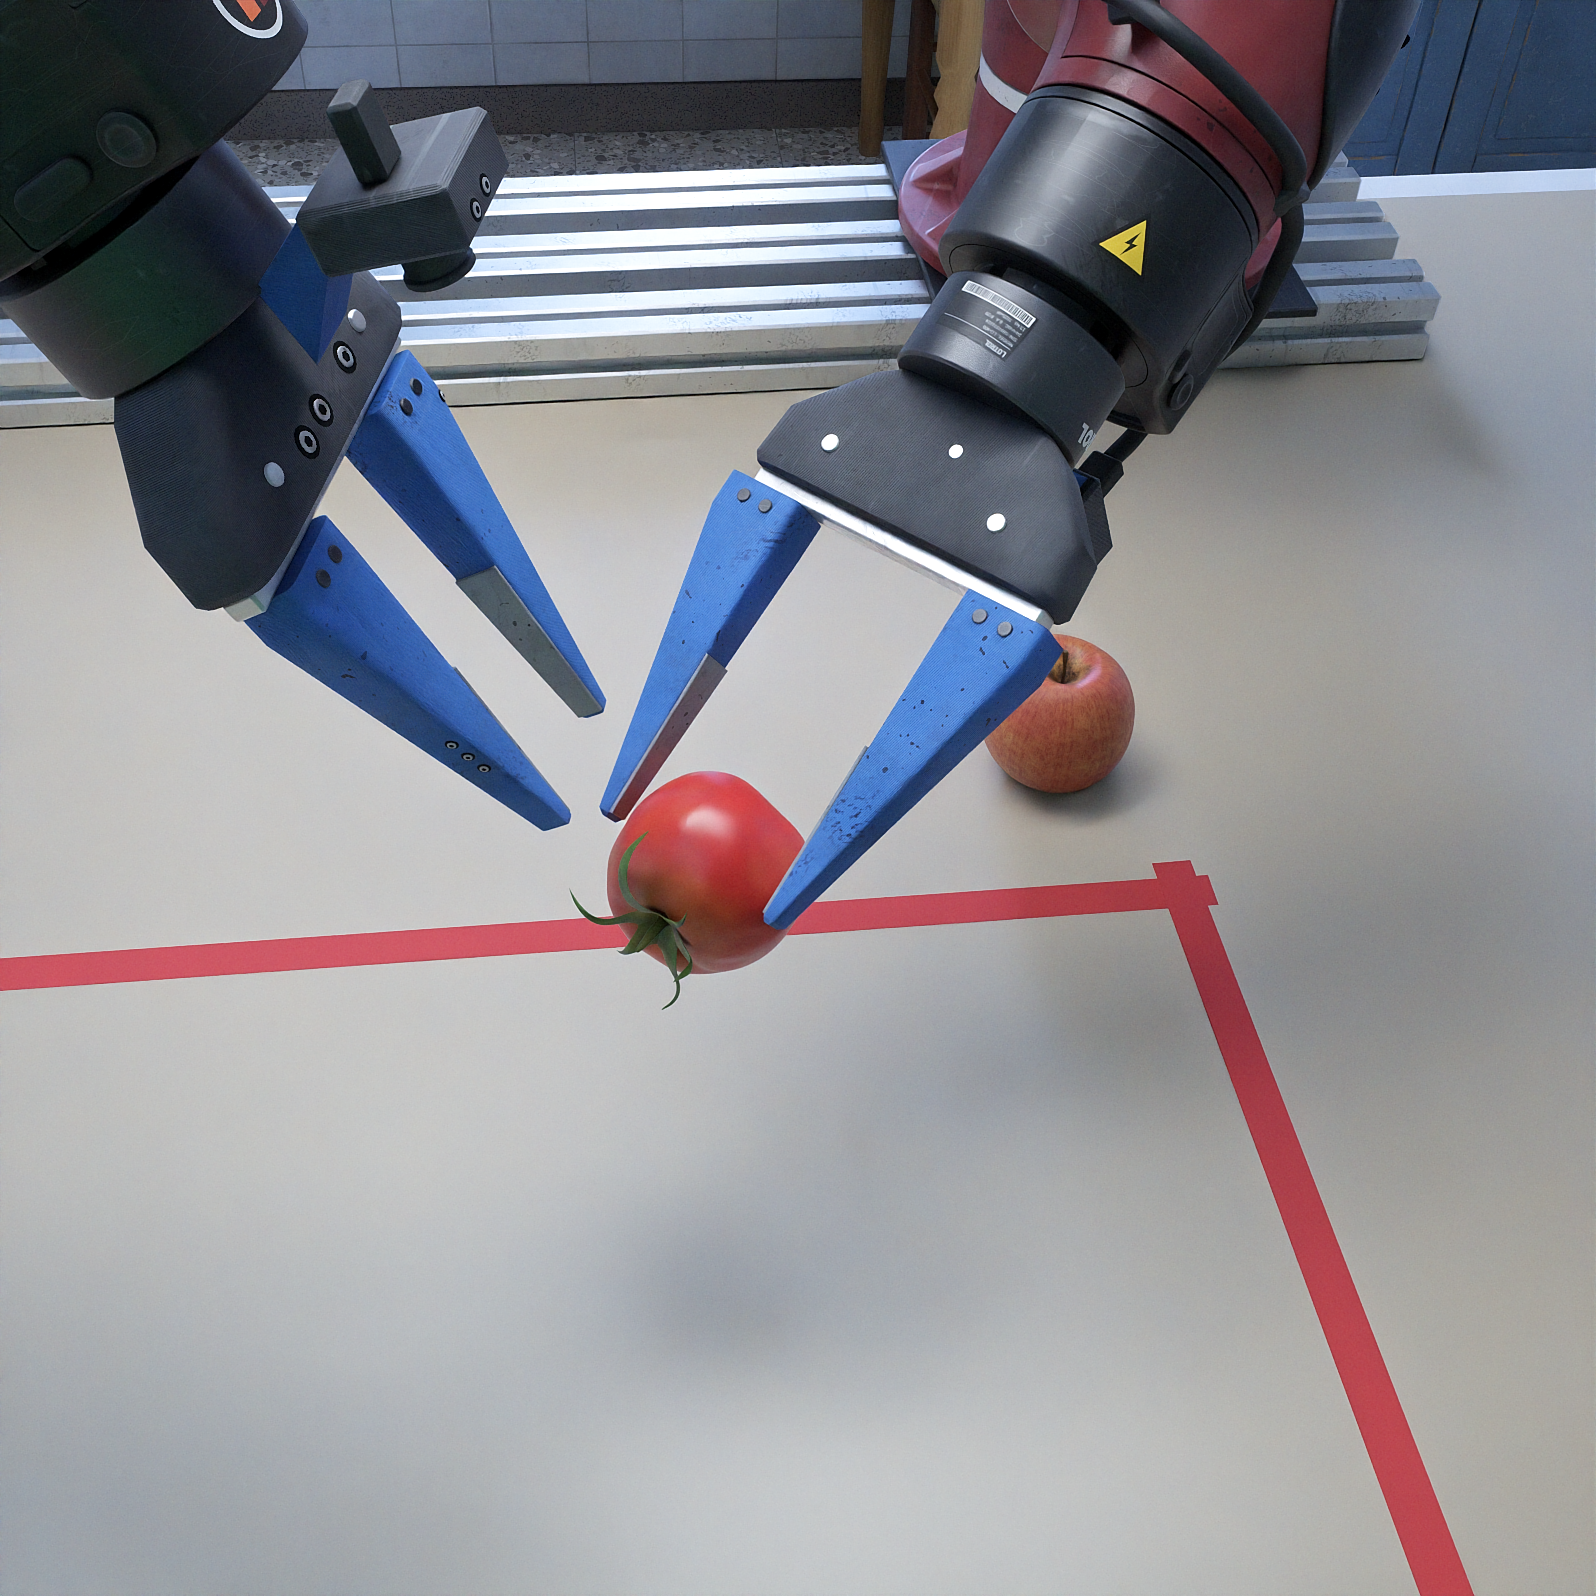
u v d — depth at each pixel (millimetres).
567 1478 605
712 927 561
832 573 924
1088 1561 591
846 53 3129
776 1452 613
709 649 591
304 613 452
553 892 777
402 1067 715
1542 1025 742
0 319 1016
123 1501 597
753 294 1022
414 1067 715
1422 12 2701
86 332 425
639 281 1045
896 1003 741
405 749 832
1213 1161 694
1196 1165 693
